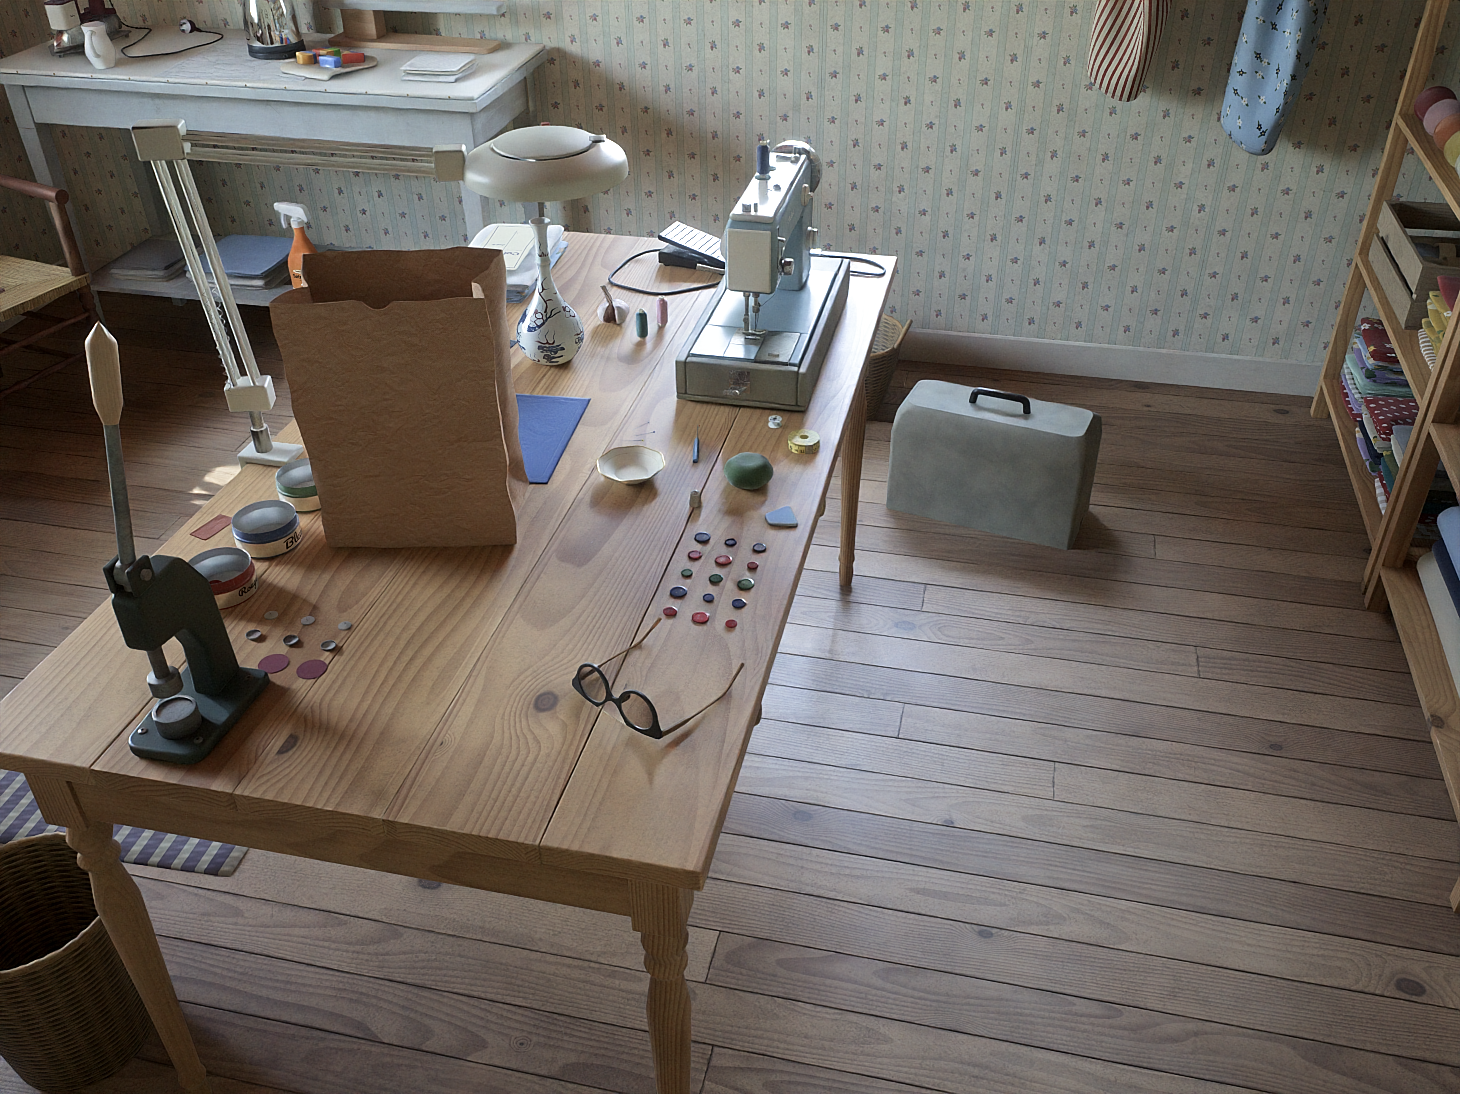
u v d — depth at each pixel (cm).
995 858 225.7
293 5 342.2
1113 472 330.6
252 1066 194.4
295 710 146.3
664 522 176.9
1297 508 315.5
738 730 142.6
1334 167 328.9
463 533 171.2
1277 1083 189.9
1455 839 228.1
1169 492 322.3
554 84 363.3
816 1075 191.8
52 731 144.0
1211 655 270.2
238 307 421.7
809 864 225.1
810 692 262.3
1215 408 357.5
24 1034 180.4
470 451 164.1
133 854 228.3
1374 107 319.1
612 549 171.7
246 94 327.0
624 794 134.8
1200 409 357.1
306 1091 190.9
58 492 329.3
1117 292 359.8
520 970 207.8
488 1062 194.3
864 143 352.6
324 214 403.7
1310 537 305.3
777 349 202.8
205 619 141.6
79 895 198.8
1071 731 251.8
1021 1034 197.0
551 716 144.9
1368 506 294.0
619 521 177.2
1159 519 312.4
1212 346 362.3
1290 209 337.0
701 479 186.0
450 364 157.1
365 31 353.2
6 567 302.3
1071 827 231.3
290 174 398.6
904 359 384.3
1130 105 331.6
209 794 136.8
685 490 183.6
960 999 202.3
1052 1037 196.6
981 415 298.6
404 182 391.2
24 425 358.3
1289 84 304.7
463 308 153.3
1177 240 348.1
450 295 168.7
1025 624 279.7
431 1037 198.0
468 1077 192.3
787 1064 193.4
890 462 310.6
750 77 349.7
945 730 252.5
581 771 137.7
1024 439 292.8
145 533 313.3
